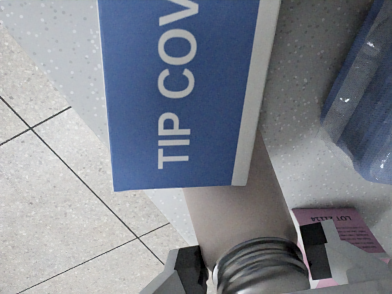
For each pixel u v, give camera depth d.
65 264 1.607
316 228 0.154
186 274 0.157
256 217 0.156
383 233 0.316
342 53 0.211
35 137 1.228
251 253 0.145
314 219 0.272
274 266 0.139
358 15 0.199
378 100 0.178
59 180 1.344
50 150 1.266
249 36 0.112
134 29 0.106
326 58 0.211
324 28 0.201
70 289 1.710
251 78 0.121
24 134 1.215
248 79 0.121
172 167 0.137
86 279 1.687
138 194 1.441
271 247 0.148
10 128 1.195
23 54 1.067
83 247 1.564
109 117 0.121
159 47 0.110
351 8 0.196
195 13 0.106
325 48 0.207
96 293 1.757
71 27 0.180
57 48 0.185
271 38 0.114
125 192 1.425
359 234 0.264
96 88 0.200
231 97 0.124
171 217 0.266
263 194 0.166
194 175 0.141
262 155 0.194
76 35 0.183
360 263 0.127
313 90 0.222
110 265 1.657
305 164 0.256
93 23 0.180
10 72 1.091
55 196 1.383
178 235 1.612
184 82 0.118
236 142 0.135
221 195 0.168
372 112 0.182
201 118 0.127
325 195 0.277
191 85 0.119
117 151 0.129
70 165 1.314
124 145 0.128
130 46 0.109
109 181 1.382
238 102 0.125
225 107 0.126
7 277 1.598
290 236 0.163
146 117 0.123
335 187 0.274
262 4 0.107
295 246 0.153
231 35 0.111
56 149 1.267
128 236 1.567
